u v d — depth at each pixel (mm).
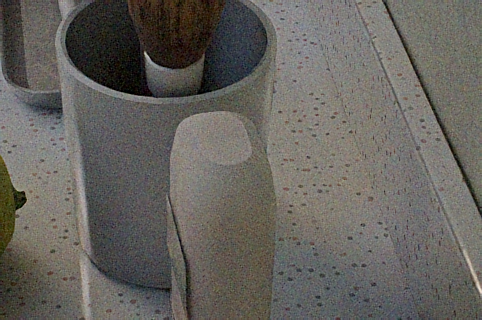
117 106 398
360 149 521
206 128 286
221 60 467
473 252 393
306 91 561
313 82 566
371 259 475
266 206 279
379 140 487
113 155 414
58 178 507
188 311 302
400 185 460
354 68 520
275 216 285
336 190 506
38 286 458
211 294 292
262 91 416
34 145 523
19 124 535
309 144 530
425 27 465
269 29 428
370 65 492
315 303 455
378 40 489
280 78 568
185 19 365
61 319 445
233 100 403
